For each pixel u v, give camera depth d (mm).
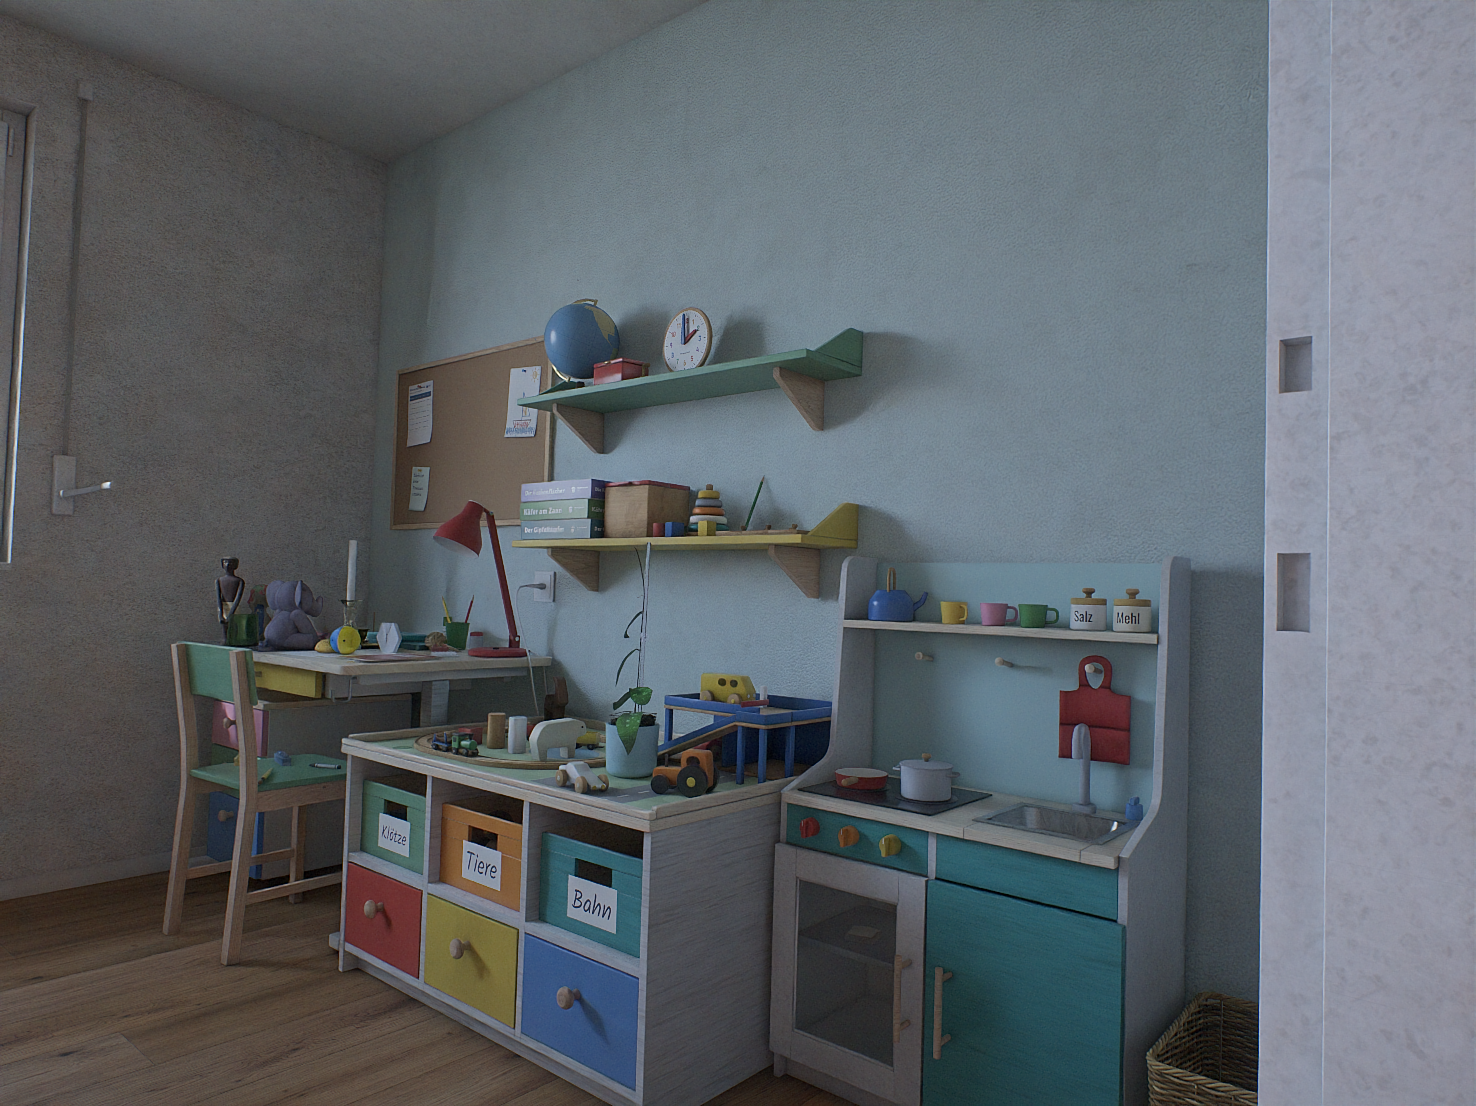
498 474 2937
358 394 3397
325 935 2423
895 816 1626
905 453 2031
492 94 2969
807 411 2120
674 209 2513
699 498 2240
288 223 3207
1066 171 1831
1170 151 1709
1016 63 1908
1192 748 1640
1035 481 1843
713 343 2401
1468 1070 426
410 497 3251
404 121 3159
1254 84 1624
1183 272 1685
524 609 2843
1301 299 488
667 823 1599
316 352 3281
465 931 1902
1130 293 1743
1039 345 1850
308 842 2778
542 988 1743
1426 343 448
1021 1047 1466
